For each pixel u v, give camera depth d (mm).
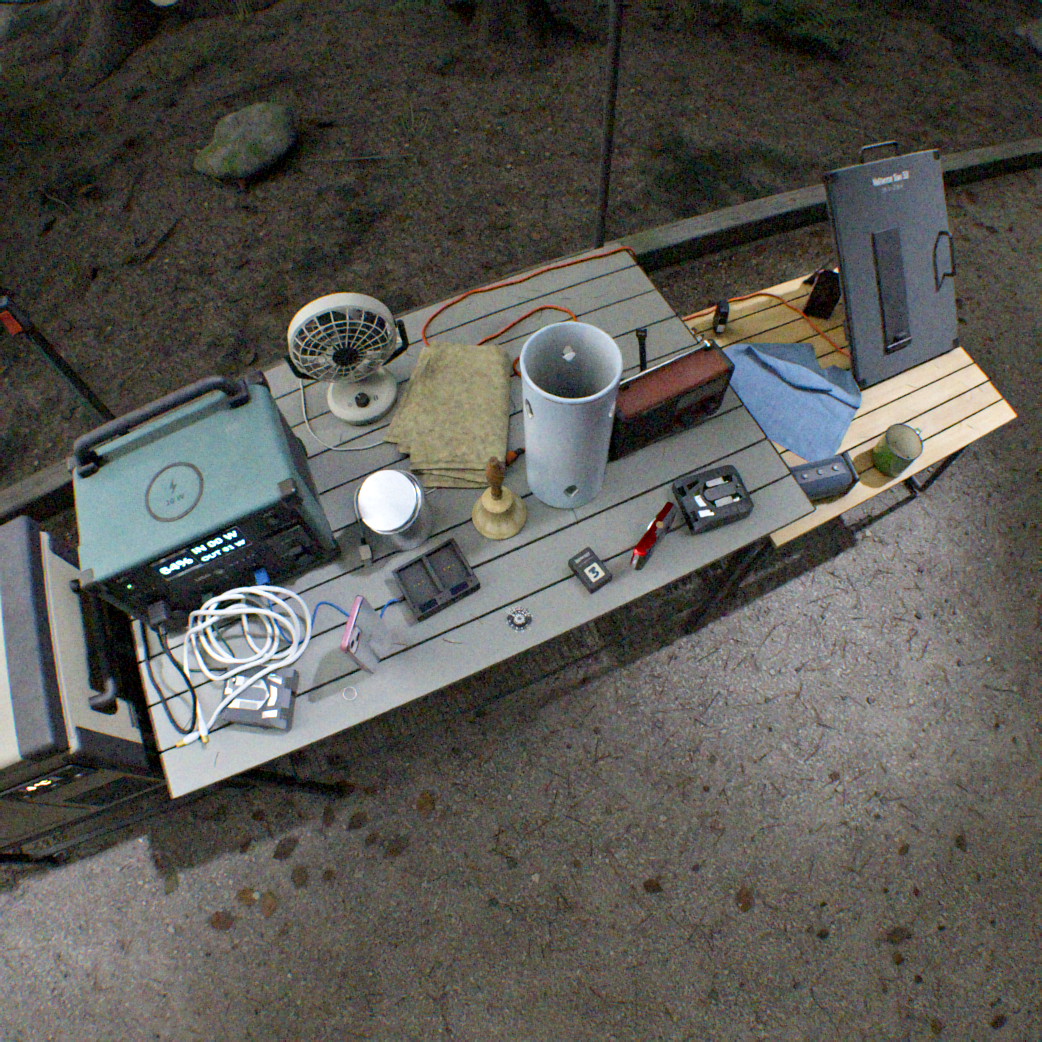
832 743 1519
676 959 1320
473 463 1014
